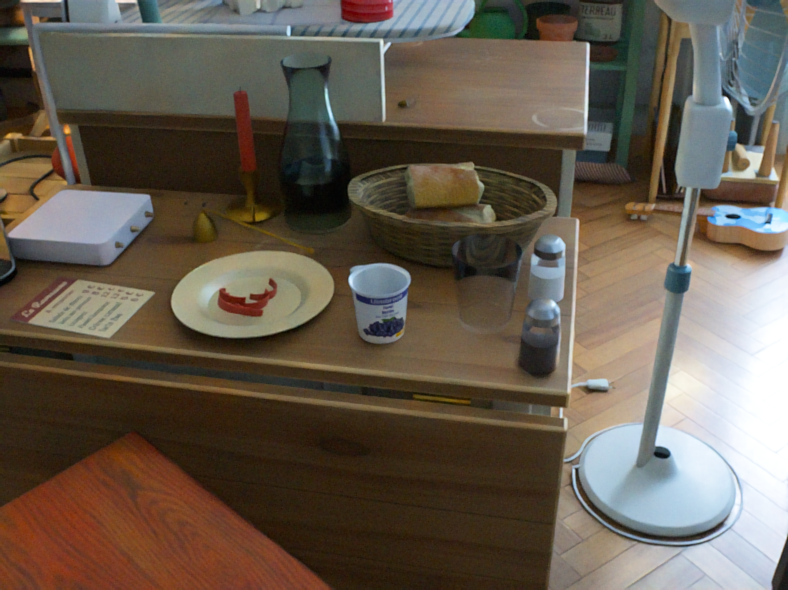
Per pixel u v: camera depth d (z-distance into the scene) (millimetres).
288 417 898
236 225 1165
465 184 1045
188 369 942
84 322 966
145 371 930
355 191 1072
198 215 1119
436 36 1298
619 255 2538
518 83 1307
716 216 2598
